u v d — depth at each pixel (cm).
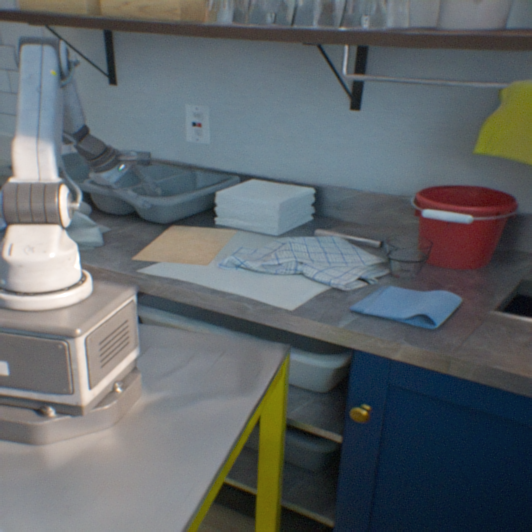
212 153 182.7
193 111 179.3
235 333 139.8
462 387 106.8
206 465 89.0
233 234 156.6
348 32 123.7
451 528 121.2
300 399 137.6
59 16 154.3
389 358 111.3
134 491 84.4
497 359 104.2
